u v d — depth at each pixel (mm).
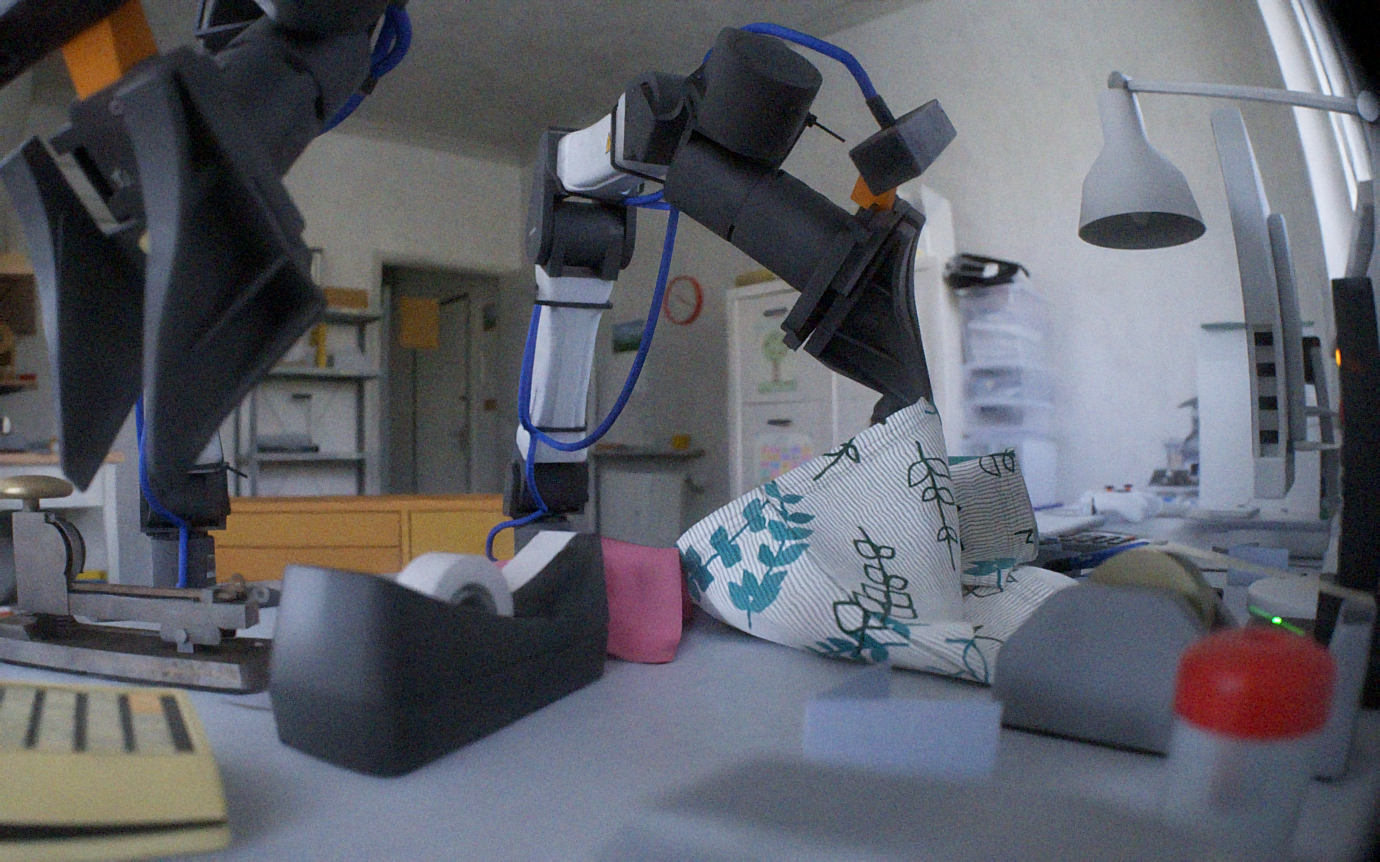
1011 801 75
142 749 175
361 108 4472
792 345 451
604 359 4800
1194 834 60
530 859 188
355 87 308
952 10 2802
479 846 195
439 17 3435
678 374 4312
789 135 409
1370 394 197
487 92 4362
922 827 74
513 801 225
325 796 222
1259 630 122
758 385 3265
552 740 280
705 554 443
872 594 374
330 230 4663
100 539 2982
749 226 442
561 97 4460
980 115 2791
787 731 280
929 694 310
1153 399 2319
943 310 2564
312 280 247
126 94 183
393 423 7134
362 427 4801
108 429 249
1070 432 2610
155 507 598
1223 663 114
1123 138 496
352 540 1915
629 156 521
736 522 439
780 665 377
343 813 211
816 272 424
